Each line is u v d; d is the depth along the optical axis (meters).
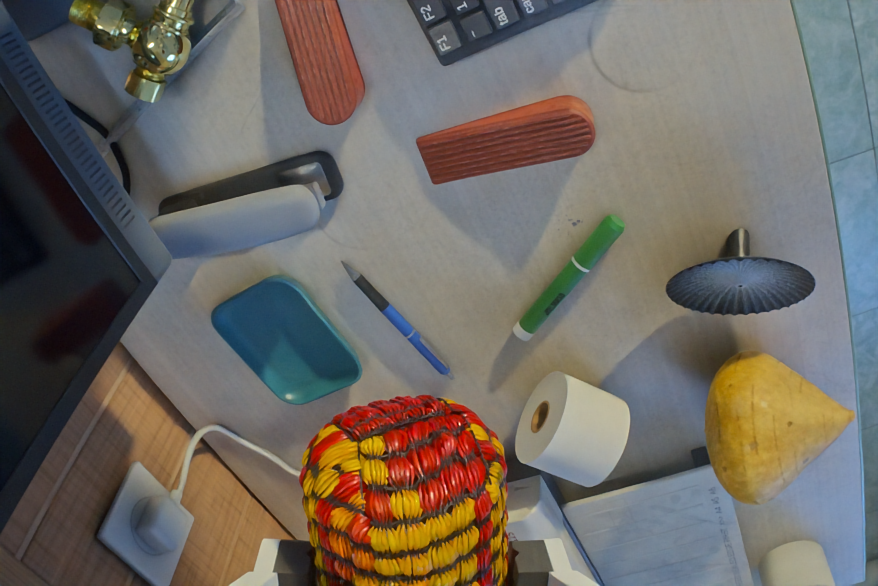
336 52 0.423
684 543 0.661
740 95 0.438
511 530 0.585
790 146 0.455
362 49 0.439
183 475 0.588
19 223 0.308
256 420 0.642
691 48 0.423
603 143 0.466
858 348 1.477
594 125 0.459
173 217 0.468
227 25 0.432
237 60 0.447
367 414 0.171
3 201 0.302
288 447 0.660
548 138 0.444
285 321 0.566
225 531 0.652
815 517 0.684
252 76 0.453
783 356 0.561
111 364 0.586
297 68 0.430
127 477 0.547
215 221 0.455
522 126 0.444
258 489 0.702
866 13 1.060
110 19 0.397
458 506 0.153
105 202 0.376
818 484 0.653
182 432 0.646
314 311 0.543
